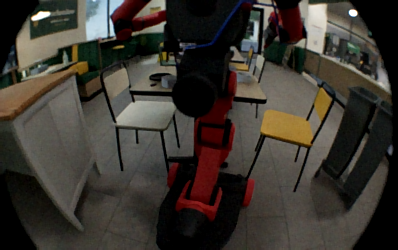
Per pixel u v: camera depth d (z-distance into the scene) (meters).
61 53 2.697
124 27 0.622
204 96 0.435
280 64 6.105
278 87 3.500
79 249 0.753
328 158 1.191
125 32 0.651
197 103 0.449
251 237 0.941
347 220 0.871
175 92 0.454
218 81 0.457
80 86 2.544
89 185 1.246
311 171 1.415
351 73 2.372
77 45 2.612
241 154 1.662
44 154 0.647
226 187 1.093
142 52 6.428
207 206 0.806
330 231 0.844
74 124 0.977
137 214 1.082
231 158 1.614
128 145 1.739
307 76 4.885
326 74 3.411
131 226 0.993
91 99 2.776
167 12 0.407
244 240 0.927
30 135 0.545
